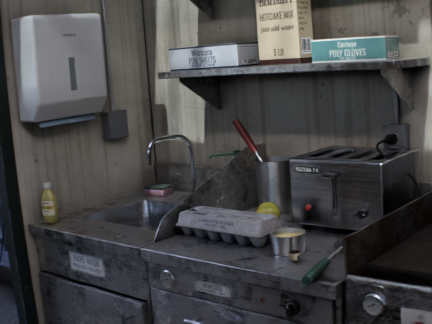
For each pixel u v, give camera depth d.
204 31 2.316
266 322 1.543
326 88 2.031
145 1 2.483
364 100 1.951
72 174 2.285
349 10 1.930
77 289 2.025
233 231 1.728
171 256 1.703
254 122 2.240
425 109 1.826
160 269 1.758
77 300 2.037
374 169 1.650
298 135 2.131
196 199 1.955
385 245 1.510
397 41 1.768
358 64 1.679
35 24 1.984
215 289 1.635
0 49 2.032
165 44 2.451
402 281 1.386
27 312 2.151
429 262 1.406
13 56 2.076
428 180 1.856
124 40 2.438
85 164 2.328
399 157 1.711
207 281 1.649
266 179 2.024
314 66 1.767
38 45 1.998
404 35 1.828
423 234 1.620
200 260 1.637
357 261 1.408
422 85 1.819
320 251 1.628
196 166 2.437
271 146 2.210
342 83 1.991
